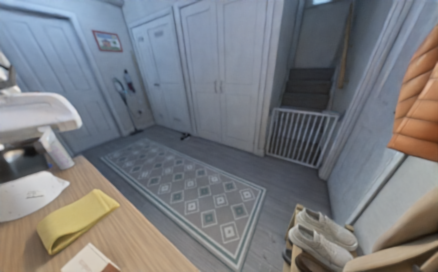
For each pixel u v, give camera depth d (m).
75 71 1.993
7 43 1.486
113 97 2.414
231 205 1.265
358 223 0.690
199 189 1.447
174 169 1.753
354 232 0.703
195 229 1.082
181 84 2.228
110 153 2.151
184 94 2.269
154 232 0.364
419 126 0.351
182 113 2.555
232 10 1.382
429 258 0.243
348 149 1.174
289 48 2.019
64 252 0.327
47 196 0.456
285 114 2.139
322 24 2.332
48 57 1.752
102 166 1.862
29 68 1.648
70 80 1.972
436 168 0.397
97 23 2.032
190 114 2.424
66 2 1.737
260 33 1.330
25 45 1.589
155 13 1.893
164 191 1.436
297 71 2.358
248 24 1.358
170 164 1.850
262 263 0.883
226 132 2.142
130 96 2.656
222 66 1.698
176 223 1.129
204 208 1.245
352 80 1.282
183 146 2.289
